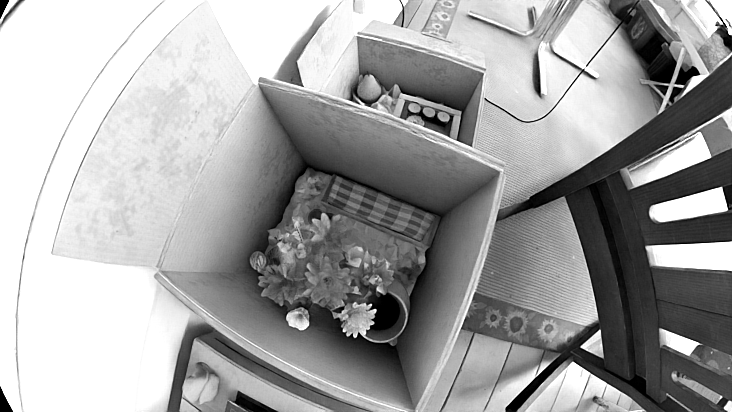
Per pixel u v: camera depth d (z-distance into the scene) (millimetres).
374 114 314
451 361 608
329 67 500
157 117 197
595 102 875
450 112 681
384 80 697
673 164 302
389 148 376
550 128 813
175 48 179
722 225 106
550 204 730
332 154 503
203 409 296
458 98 658
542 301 645
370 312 279
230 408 273
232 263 450
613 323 371
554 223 712
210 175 313
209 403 302
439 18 966
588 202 425
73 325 126
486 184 342
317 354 289
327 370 255
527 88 863
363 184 609
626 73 982
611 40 1078
